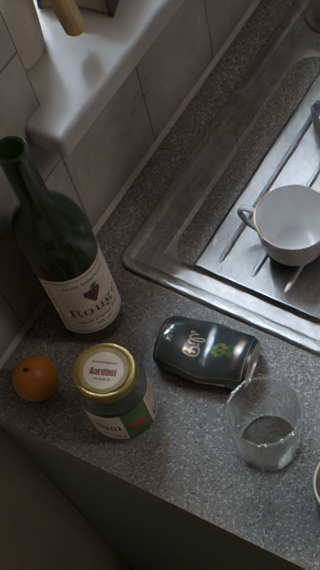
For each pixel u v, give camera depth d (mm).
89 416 947
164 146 1142
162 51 1060
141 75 1040
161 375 1025
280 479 979
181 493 973
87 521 1524
